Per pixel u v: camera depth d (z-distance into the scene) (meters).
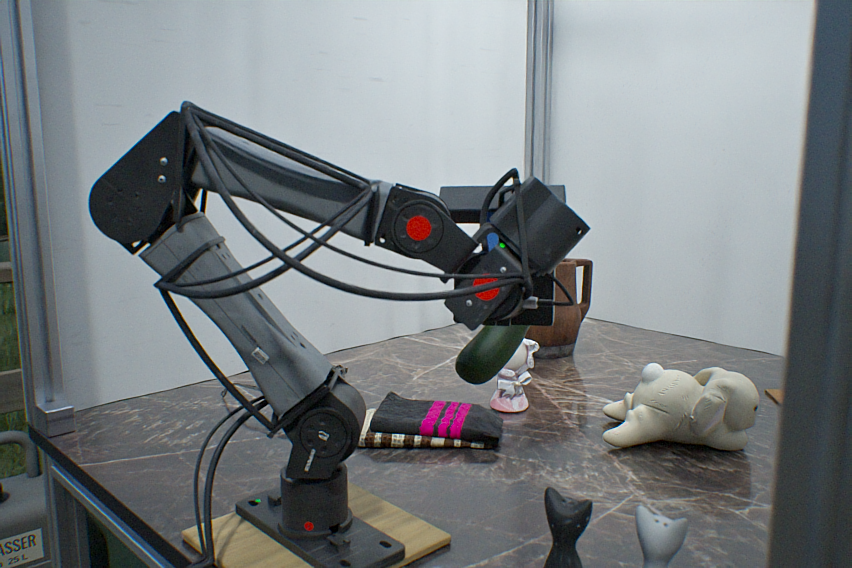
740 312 1.446
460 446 0.972
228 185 0.659
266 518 0.754
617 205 1.616
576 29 1.633
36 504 1.474
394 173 1.474
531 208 0.666
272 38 1.254
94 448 0.975
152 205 0.656
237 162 0.656
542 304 0.724
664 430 0.971
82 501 0.961
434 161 1.542
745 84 1.385
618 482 0.878
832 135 0.266
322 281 0.563
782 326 1.390
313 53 1.311
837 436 0.286
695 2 1.438
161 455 0.953
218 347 1.258
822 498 0.293
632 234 1.596
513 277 0.659
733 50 1.396
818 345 0.278
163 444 0.988
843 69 0.261
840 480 0.287
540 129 1.685
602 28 1.592
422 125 1.501
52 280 1.026
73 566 1.093
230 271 0.684
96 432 1.029
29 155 0.995
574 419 1.078
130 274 1.144
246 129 0.636
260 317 0.684
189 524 0.781
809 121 0.271
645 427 0.968
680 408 0.961
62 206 1.062
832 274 0.273
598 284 1.676
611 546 0.739
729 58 1.404
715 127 1.441
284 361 0.684
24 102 0.983
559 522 0.594
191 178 0.659
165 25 1.130
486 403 1.143
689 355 1.401
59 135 1.048
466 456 0.951
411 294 0.589
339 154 1.377
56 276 1.068
